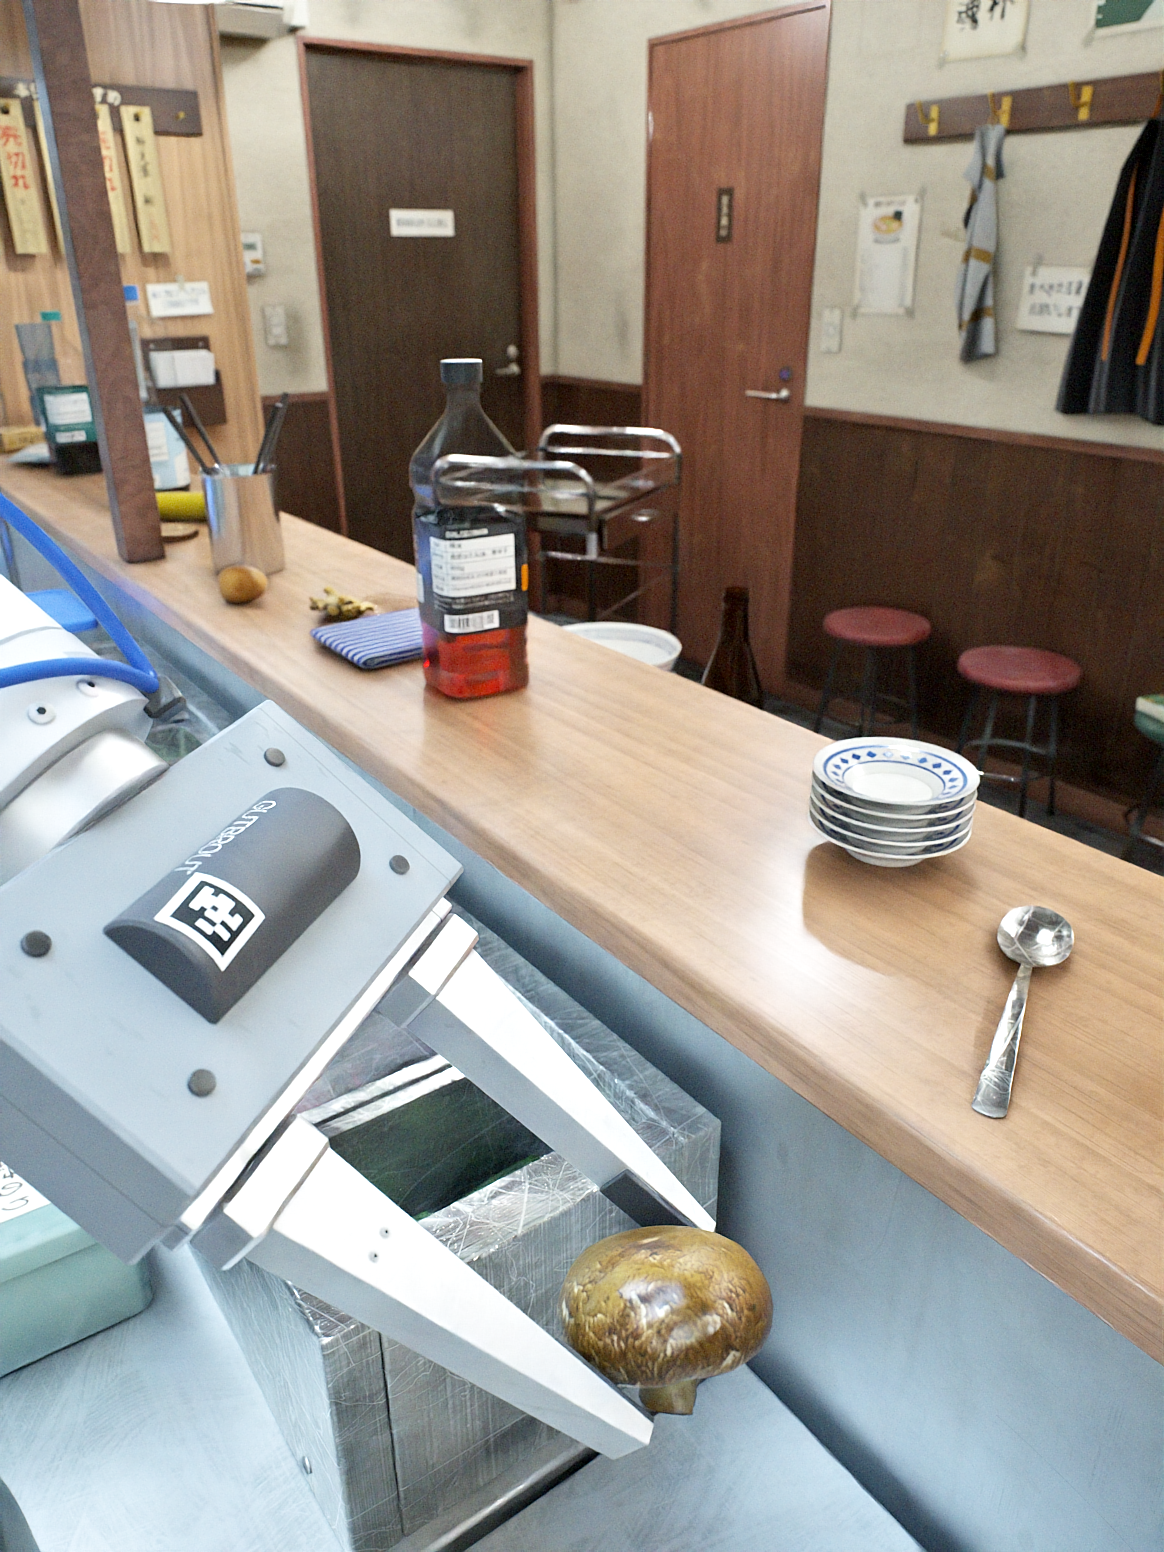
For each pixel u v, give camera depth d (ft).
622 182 12.823
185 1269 2.387
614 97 12.587
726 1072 2.052
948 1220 1.677
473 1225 1.799
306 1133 0.873
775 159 10.987
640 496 11.039
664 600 14.078
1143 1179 1.506
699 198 11.926
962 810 2.254
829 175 10.525
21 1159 0.818
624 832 2.430
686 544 13.476
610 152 12.861
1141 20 8.018
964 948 2.014
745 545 12.662
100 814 0.906
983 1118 1.615
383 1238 0.867
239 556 4.370
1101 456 9.076
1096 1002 1.865
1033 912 2.062
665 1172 1.081
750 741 2.883
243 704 3.857
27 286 8.353
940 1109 1.633
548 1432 2.016
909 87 9.638
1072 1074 1.701
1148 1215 1.449
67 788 0.885
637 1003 2.245
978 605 10.369
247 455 9.725
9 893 0.817
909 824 2.239
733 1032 1.891
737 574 12.886
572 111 13.213
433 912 1.115
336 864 0.971
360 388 13.461
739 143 11.302
